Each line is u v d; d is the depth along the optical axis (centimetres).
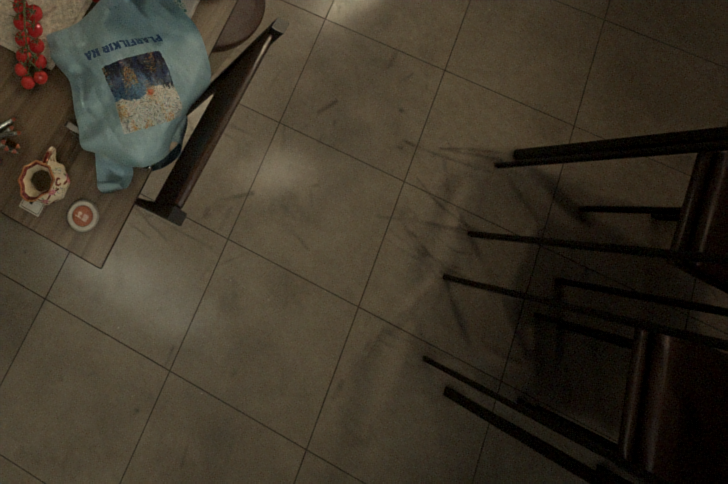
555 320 108.8
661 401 69.3
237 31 88.4
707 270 74.0
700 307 87.1
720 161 78.6
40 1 60.6
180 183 44.2
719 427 68.1
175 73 50.6
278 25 44.0
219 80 64.6
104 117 52.6
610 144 100.3
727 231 74.9
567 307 84.7
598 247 87.0
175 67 50.6
